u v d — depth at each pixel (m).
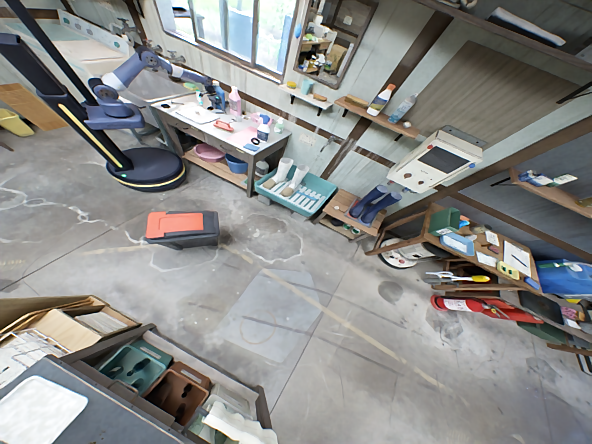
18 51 0.815
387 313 1.650
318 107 1.339
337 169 1.741
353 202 1.799
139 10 1.341
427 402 1.342
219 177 2.100
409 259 1.810
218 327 1.309
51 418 0.496
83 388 0.539
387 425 1.219
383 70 1.011
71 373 0.550
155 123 1.634
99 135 1.261
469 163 1.032
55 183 1.627
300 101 1.362
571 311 1.507
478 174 1.226
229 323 1.338
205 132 1.374
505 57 0.796
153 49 1.482
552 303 1.549
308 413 1.165
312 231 1.970
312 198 1.771
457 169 1.086
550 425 1.441
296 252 1.786
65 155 1.807
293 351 1.331
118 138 2.083
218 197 1.941
